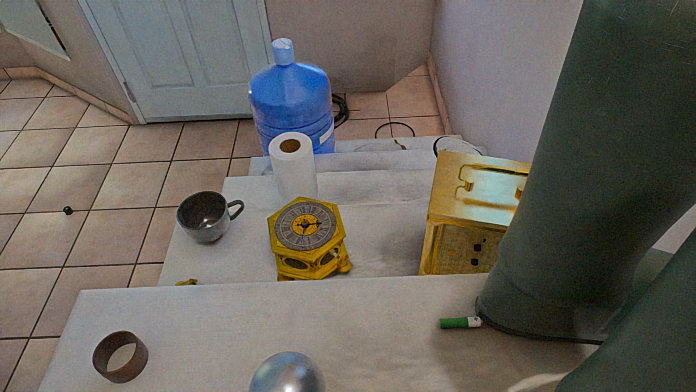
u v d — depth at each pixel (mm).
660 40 196
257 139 2538
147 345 468
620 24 208
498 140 1302
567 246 316
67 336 479
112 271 1982
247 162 2414
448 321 460
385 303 488
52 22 2384
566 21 868
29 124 2723
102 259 2028
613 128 236
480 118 1472
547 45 955
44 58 2819
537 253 342
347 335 466
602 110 236
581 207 283
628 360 221
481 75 1440
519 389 423
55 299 1899
